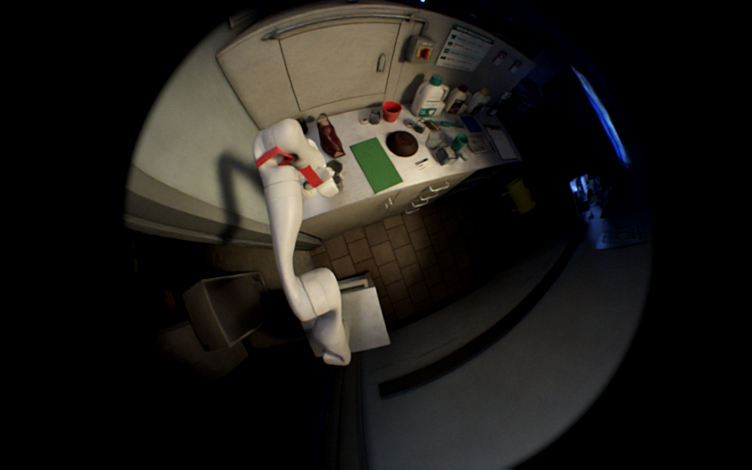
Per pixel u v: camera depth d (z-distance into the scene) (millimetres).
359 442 268
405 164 814
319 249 1542
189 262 1143
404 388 653
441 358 843
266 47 211
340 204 737
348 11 197
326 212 736
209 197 253
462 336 982
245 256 1382
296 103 590
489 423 243
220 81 187
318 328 368
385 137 818
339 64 469
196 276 1156
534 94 1606
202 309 528
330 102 688
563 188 1588
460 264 1754
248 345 1188
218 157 291
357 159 773
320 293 279
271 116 579
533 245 1890
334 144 702
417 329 1337
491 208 1927
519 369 449
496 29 3647
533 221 2072
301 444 174
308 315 264
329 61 432
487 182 1973
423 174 822
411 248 1688
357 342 802
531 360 449
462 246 1784
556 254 1256
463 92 718
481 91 746
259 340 1263
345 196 745
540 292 901
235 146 390
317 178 394
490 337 801
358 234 1622
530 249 1843
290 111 620
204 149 217
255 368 785
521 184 1631
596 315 304
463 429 272
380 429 384
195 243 1213
